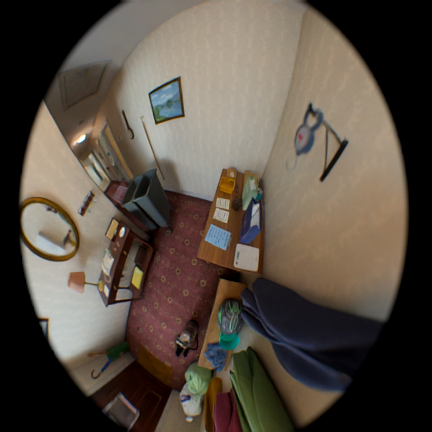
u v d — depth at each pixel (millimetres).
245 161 1023
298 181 357
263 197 954
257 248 664
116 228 639
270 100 405
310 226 244
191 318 877
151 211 1023
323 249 149
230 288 759
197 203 1826
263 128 643
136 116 673
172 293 1039
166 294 1017
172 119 781
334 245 101
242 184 1037
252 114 583
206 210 1746
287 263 357
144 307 829
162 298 975
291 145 402
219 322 467
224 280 800
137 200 779
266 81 289
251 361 161
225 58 226
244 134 775
